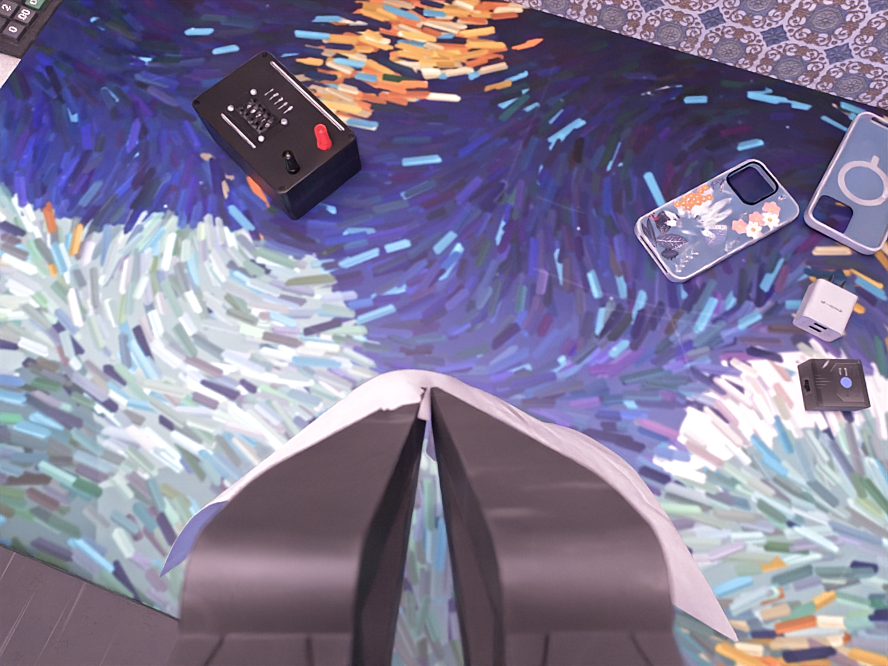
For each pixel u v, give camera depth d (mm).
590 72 714
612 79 711
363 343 611
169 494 565
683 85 708
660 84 709
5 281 630
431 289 629
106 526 556
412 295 627
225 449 578
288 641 68
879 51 639
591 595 68
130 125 689
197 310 621
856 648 528
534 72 713
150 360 604
